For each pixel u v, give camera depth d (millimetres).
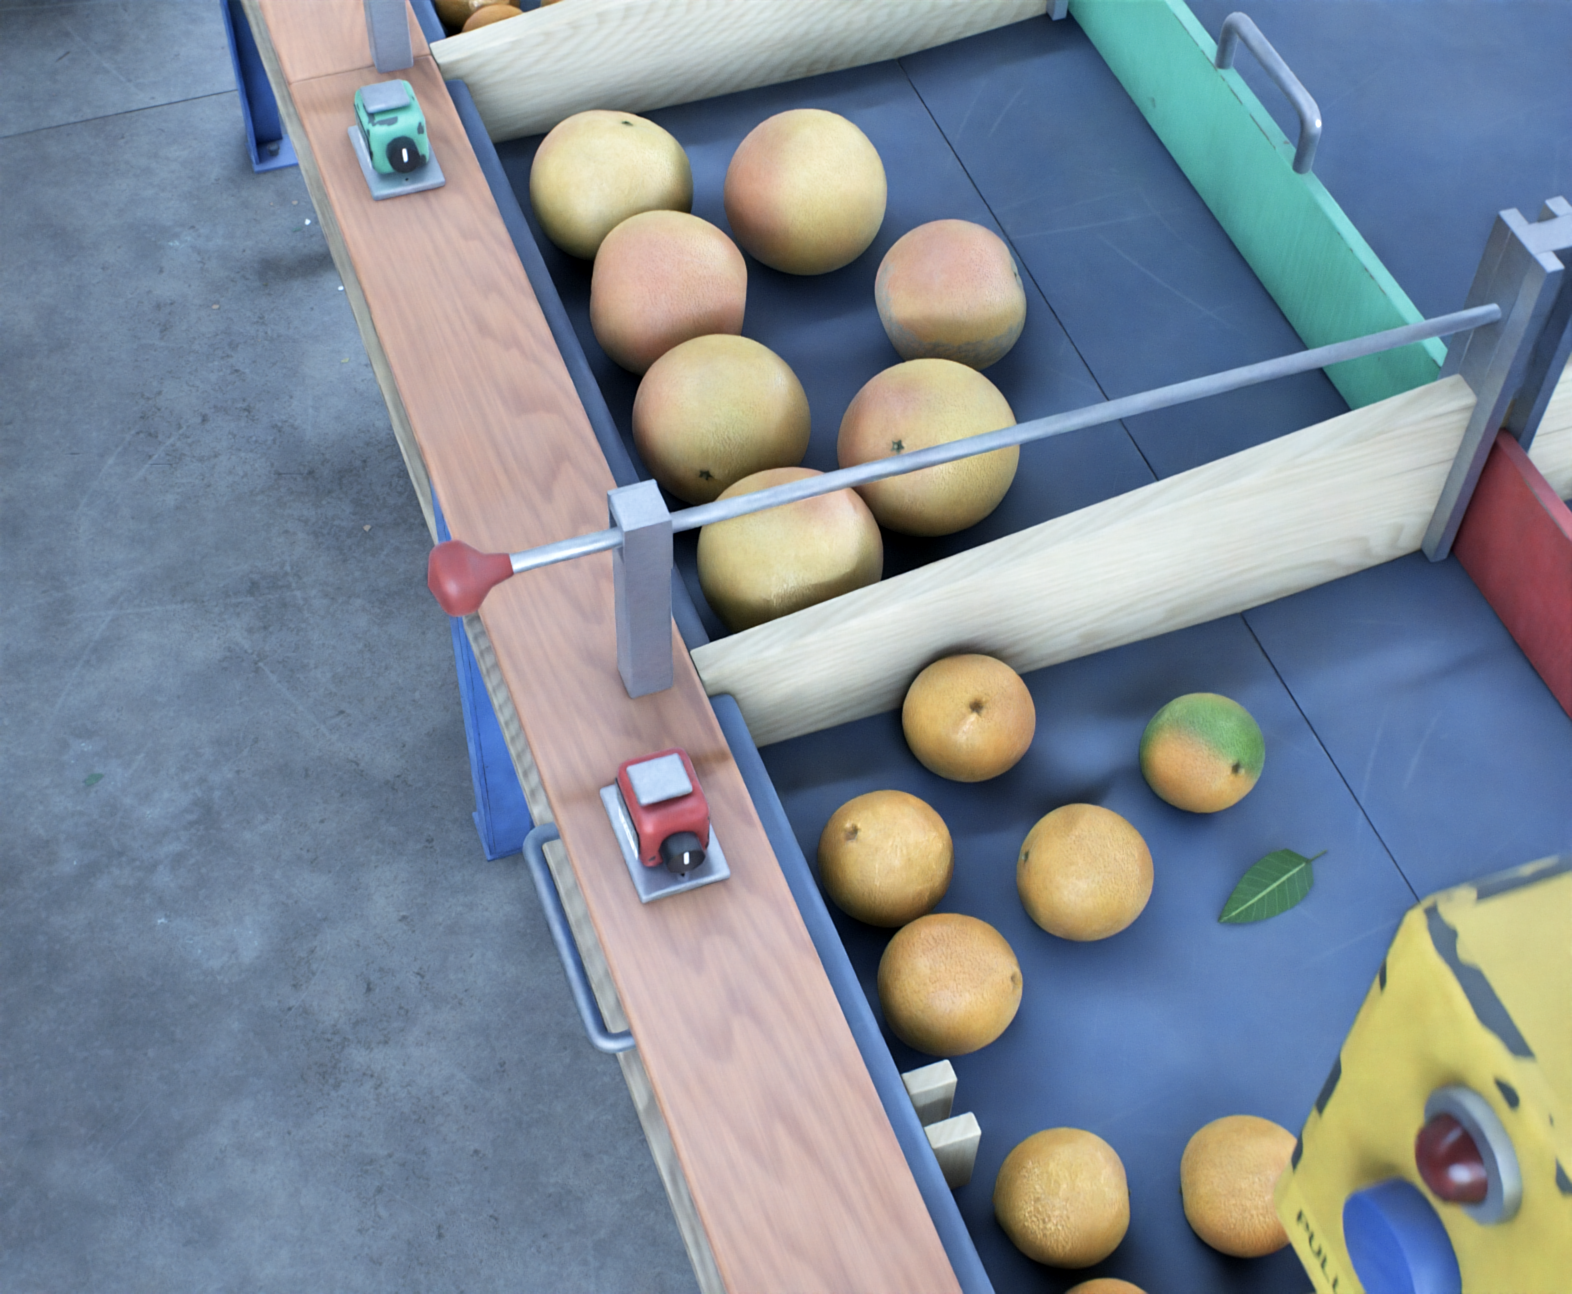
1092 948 1228
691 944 1134
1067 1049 1190
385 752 2397
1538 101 1611
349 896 2289
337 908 2280
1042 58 1677
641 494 1126
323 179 1480
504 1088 2163
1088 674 1341
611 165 1467
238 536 2575
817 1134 1073
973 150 1625
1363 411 1288
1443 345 1350
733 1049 1099
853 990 1135
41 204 2906
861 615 1247
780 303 1527
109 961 2238
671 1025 1106
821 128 1473
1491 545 1337
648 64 1616
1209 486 1270
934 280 1415
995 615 1286
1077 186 1596
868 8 1646
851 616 1247
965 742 1243
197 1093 2154
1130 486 1433
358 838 2331
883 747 1306
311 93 1529
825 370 1490
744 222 1490
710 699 1244
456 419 1349
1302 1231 394
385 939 2259
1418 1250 340
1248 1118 1108
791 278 1542
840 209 1476
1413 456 1308
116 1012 2204
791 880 1173
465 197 1469
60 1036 2187
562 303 1523
